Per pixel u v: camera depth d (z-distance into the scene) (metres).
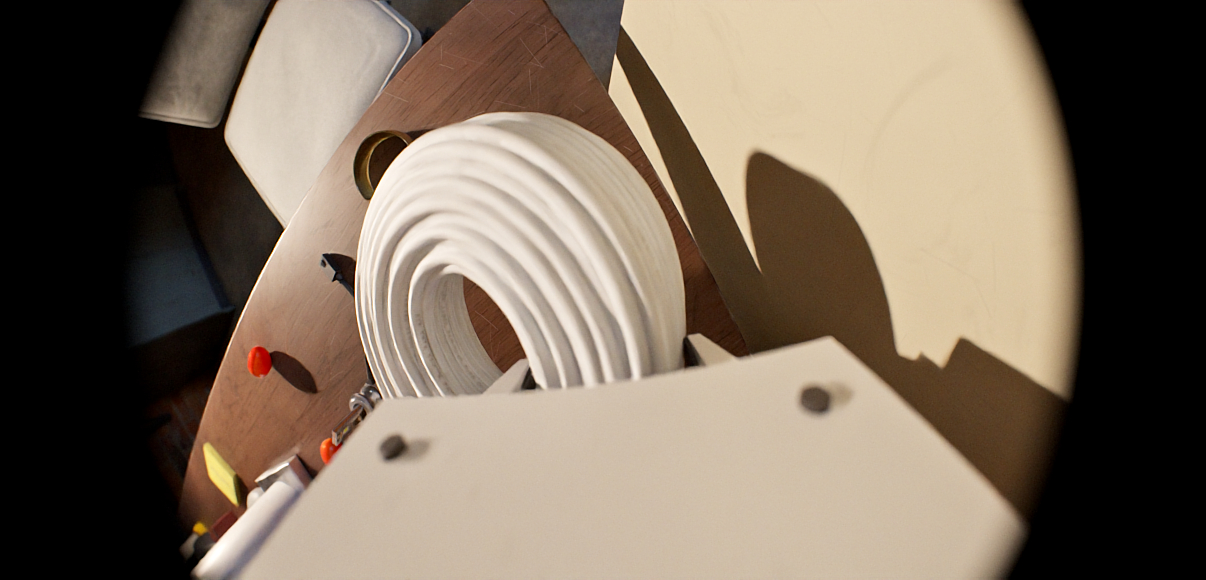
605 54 0.854
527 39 0.193
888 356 0.119
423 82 0.194
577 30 0.836
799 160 0.122
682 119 0.219
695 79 0.165
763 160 0.151
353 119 0.440
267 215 0.884
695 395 0.054
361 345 0.231
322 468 0.258
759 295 0.275
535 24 0.191
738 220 0.230
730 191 0.215
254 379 0.235
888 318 0.109
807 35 0.078
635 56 0.222
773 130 0.128
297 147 0.444
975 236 0.053
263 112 0.415
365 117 0.196
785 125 0.118
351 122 0.440
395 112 0.197
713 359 0.095
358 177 0.194
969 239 0.056
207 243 0.880
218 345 0.957
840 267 0.131
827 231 0.128
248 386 0.237
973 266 0.057
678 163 0.288
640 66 0.226
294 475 0.240
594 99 0.203
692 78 0.168
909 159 0.067
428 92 0.196
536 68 0.197
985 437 0.066
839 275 0.135
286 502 0.226
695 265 0.228
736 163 0.182
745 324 0.383
